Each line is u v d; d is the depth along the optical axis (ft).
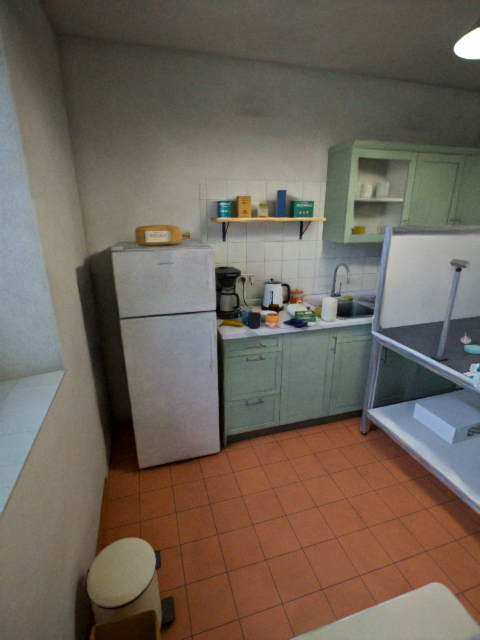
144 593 3.804
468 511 6.058
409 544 5.459
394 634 2.343
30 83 4.036
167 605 4.488
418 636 2.330
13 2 3.651
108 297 7.630
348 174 7.401
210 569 5.085
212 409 6.970
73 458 4.352
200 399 6.805
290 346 7.310
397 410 7.864
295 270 8.803
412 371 8.668
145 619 3.487
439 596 2.576
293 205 7.808
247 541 5.524
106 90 6.385
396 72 7.560
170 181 7.237
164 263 5.720
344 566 5.123
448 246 7.312
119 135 6.685
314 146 7.919
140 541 4.264
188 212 7.554
